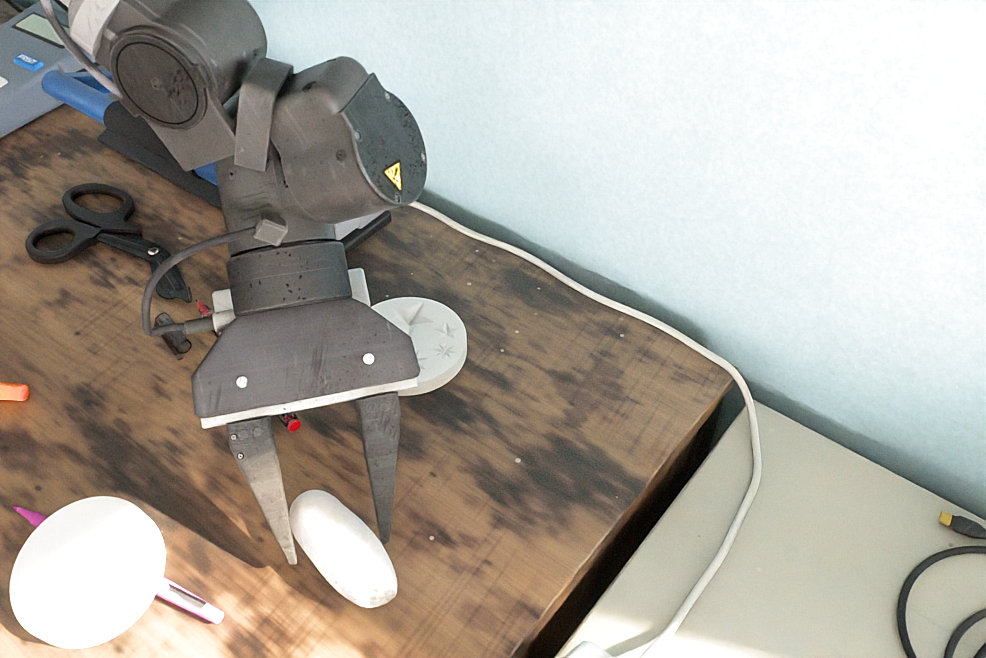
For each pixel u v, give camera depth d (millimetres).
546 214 657
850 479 555
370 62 683
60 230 685
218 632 461
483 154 662
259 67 424
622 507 516
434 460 539
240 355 459
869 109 456
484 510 515
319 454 542
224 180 457
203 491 522
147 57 406
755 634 483
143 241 673
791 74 472
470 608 472
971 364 503
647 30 512
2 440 547
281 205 450
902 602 491
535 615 469
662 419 562
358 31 671
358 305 474
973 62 410
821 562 514
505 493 523
